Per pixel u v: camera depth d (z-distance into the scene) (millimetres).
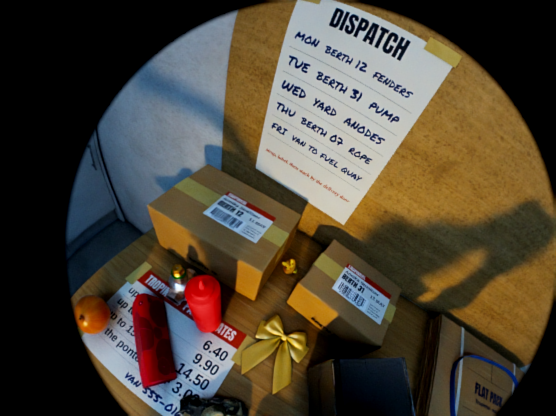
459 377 503
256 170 613
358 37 321
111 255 1262
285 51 382
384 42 311
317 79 396
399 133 398
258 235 454
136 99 642
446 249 509
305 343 484
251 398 397
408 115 371
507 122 301
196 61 475
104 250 1260
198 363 401
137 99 640
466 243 476
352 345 485
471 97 308
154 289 450
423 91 336
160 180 894
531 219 373
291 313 526
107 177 1123
